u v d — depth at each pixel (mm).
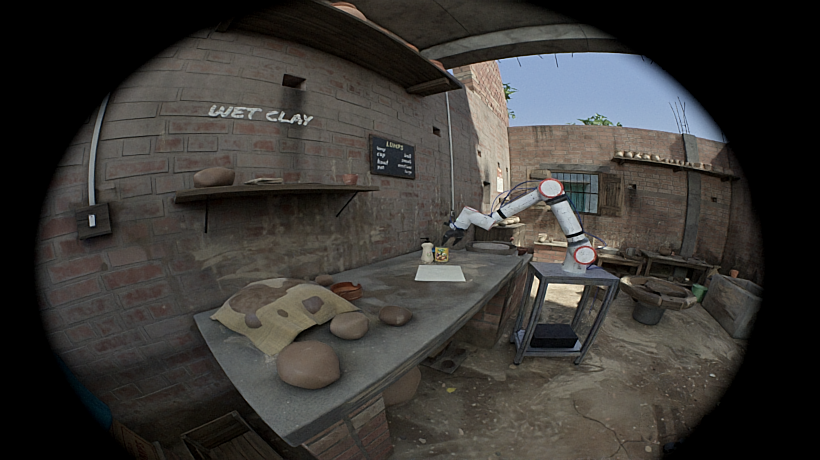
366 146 1155
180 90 386
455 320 673
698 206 1710
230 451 575
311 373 357
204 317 652
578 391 947
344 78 876
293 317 560
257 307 544
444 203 1939
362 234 1298
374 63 881
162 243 561
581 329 1607
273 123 736
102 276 396
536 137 3012
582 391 938
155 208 514
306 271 1069
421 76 1060
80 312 323
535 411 876
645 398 707
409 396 980
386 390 943
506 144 3244
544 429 740
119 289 451
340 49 697
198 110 484
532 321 1161
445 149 1788
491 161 2727
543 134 2920
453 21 740
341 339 575
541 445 643
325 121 915
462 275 1100
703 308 1432
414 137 1445
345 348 534
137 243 490
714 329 1012
